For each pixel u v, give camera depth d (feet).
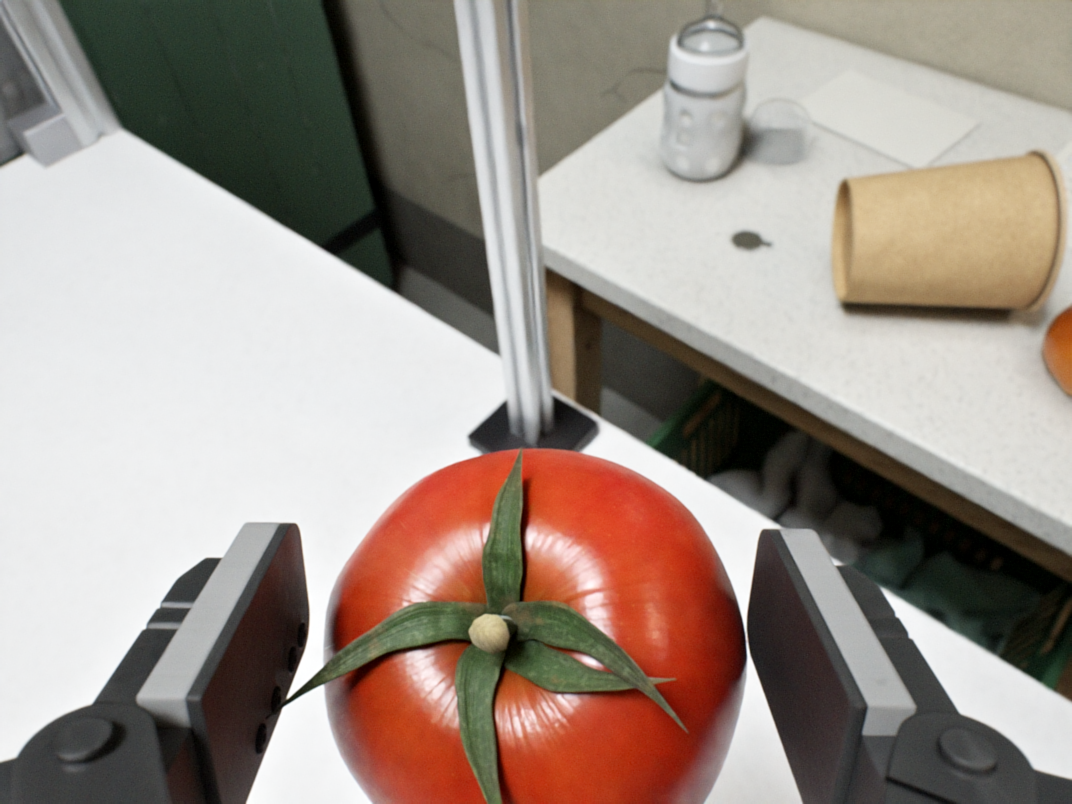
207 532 1.600
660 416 5.323
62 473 1.712
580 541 0.365
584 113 4.085
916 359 1.973
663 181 2.473
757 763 1.276
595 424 1.667
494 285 1.350
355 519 1.600
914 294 1.939
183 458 1.719
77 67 2.363
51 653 1.459
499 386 1.796
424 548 0.379
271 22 4.275
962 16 2.641
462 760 0.340
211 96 4.227
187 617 0.313
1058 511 1.692
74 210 2.297
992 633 3.430
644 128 2.657
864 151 2.511
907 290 1.929
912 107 2.634
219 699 0.291
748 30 3.020
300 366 1.868
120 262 2.140
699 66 2.171
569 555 0.363
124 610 1.504
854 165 2.470
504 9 0.998
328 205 5.187
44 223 2.266
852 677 0.288
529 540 0.370
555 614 0.352
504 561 0.368
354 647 0.358
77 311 2.029
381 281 5.920
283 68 4.462
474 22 1.006
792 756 0.338
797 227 2.304
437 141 5.120
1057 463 1.765
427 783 0.346
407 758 0.350
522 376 1.487
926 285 1.905
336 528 1.589
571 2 3.703
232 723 0.304
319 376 1.845
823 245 2.250
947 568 3.475
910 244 1.858
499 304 1.379
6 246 2.211
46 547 1.600
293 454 1.709
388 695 0.358
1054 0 2.444
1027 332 2.007
